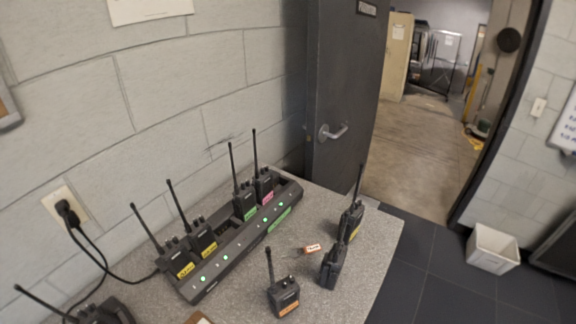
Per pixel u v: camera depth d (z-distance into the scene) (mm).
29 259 302
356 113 1203
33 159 288
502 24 2319
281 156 1102
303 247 579
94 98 365
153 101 490
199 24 507
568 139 789
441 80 5674
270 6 683
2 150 233
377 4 961
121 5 330
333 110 937
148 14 387
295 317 425
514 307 972
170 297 449
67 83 307
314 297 464
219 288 480
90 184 409
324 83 792
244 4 594
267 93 852
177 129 580
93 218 432
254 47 705
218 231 568
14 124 243
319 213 684
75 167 370
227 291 475
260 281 500
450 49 5058
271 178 621
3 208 248
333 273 421
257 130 881
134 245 556
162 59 467
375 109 1534
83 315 254
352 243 586
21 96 241
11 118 228
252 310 439
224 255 502
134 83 432
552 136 855
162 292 457
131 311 404
